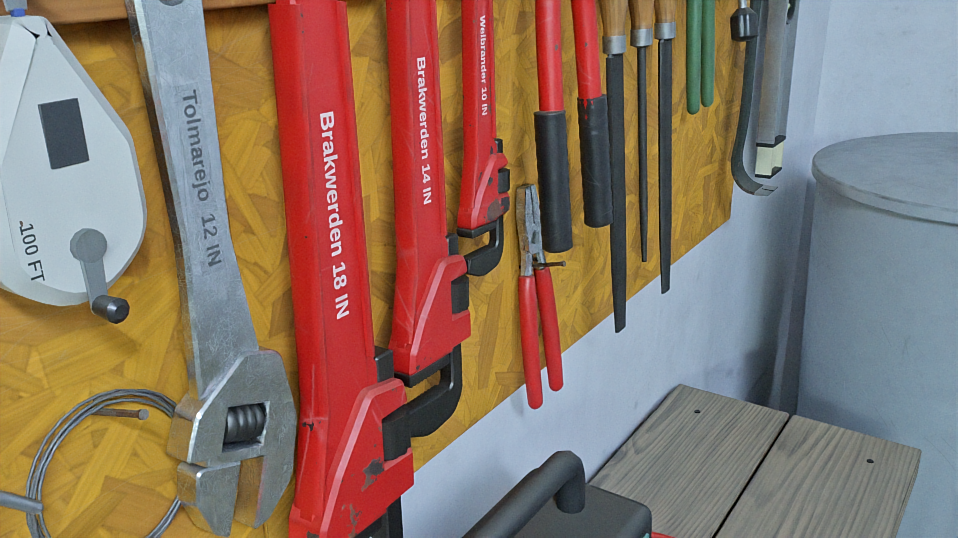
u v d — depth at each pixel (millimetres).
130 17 380
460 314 609
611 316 987
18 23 324
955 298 1045
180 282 425
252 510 483
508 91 693
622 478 996
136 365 447
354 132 483
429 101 549
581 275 872
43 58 328
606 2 725
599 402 1006
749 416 1116
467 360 719
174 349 465
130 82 414
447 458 745
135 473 460
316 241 472
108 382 435
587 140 708
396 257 569
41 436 411
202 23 403
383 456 549
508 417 825
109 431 442
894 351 1112
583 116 703
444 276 583
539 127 648
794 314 1748
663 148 858
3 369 389
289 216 477
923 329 1078
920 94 1503
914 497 1160
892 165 1133
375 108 563
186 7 395
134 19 379
